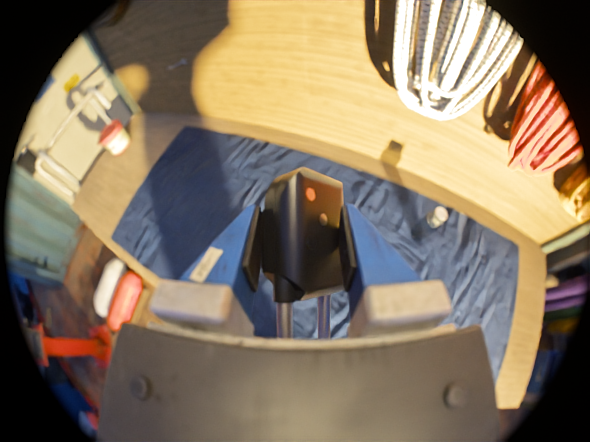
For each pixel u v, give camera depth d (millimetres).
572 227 241
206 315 51
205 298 55
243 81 408
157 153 536
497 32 89
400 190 448
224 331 56
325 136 488
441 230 410
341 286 103
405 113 335
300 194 87
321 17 224
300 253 85
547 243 340
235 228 82
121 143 538
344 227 86
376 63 270
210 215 447
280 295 85
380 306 52
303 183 88
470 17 91
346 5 191
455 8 98
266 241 93
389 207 434
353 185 457
